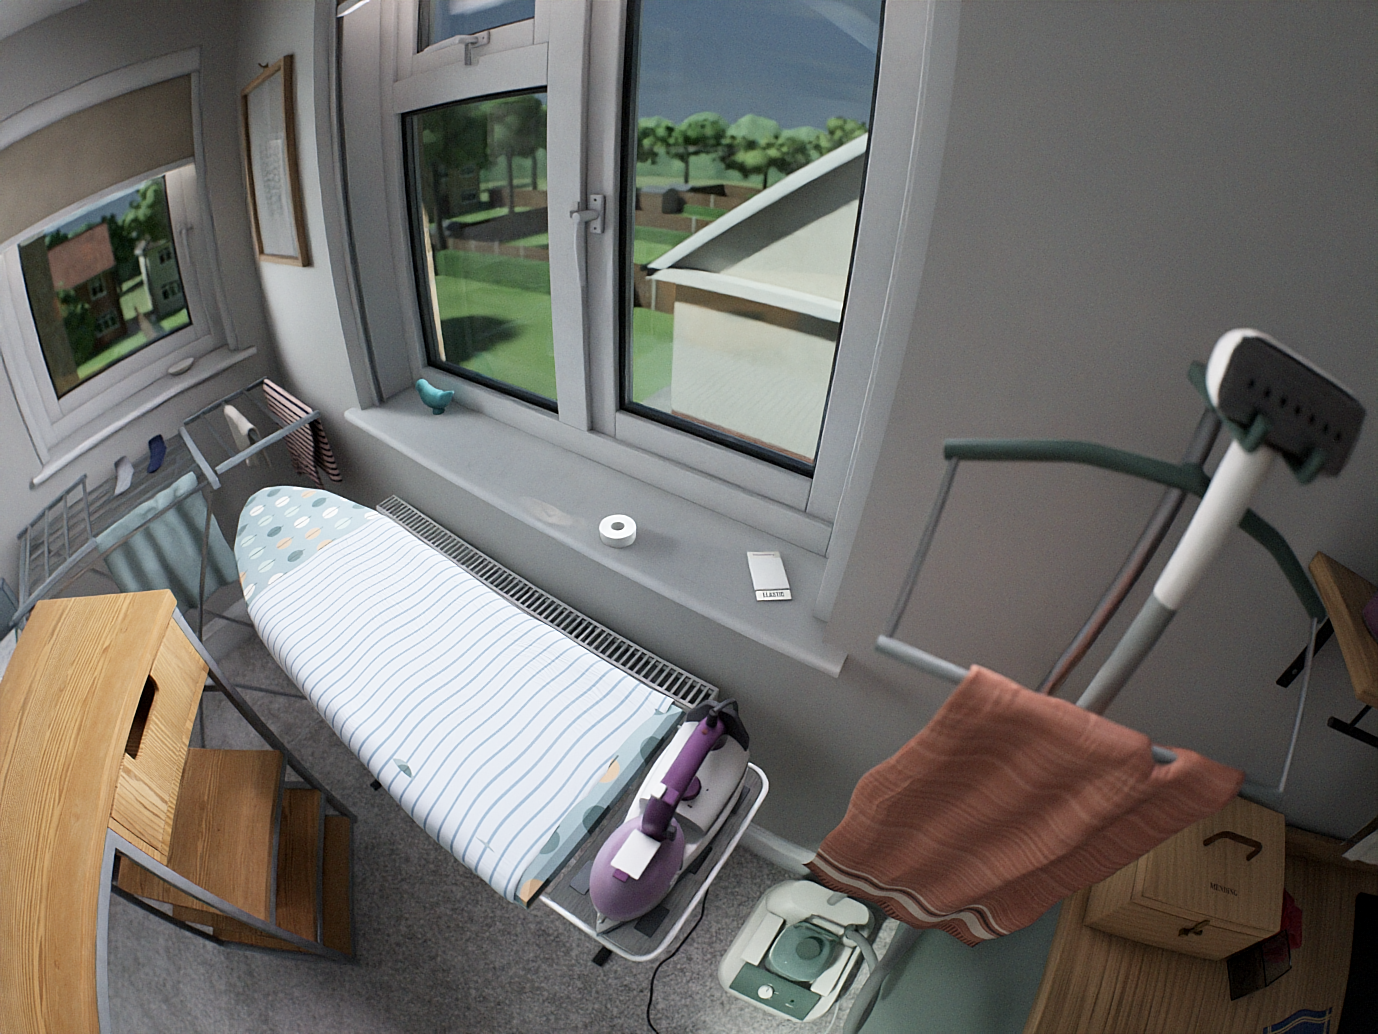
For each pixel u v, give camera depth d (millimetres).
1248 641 417
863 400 781
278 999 723
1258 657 413
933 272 468
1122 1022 312
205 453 1383
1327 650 342
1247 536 384
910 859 444
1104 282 381
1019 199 389
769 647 863
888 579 675
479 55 779
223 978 693
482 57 759
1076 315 411
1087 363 425
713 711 587
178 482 997
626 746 692
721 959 1042
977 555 589
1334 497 298
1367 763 304
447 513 1252
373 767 618
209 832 737
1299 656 369
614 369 1010
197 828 731
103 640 557
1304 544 338
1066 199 365
